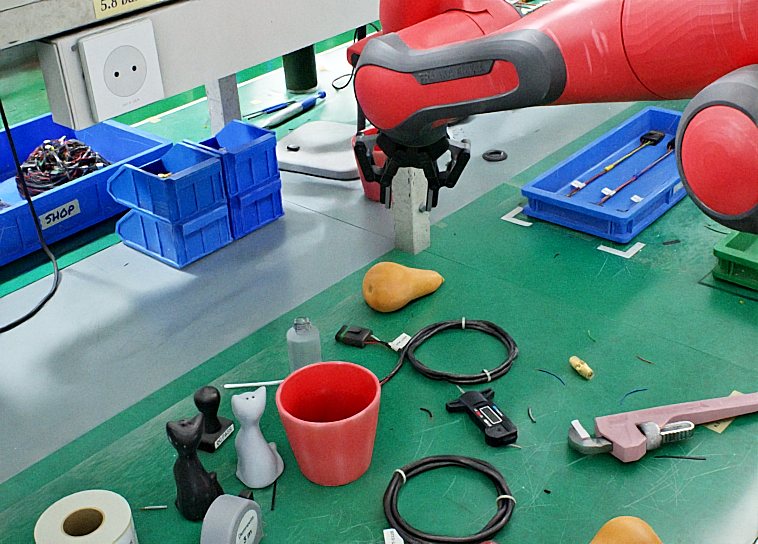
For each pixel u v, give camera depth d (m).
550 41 0.757
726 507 0.987
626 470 1.041
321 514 1.008
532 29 0.766
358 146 1.143
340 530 0.988
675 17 0.678
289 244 1.515
